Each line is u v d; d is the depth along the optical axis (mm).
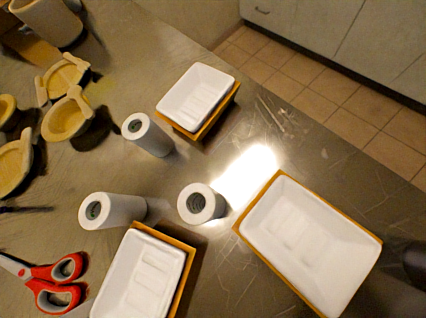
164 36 386
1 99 377
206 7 1288
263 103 275
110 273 183
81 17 495
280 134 251
